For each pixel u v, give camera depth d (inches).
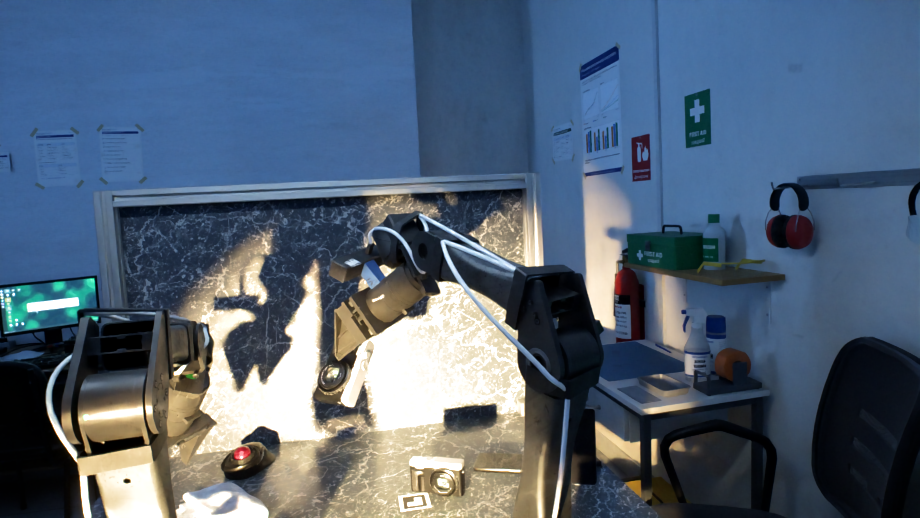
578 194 122.46
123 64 116.23
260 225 53.31
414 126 130.87
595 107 111.95
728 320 77.57
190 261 52.08
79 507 104.42
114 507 21.35
